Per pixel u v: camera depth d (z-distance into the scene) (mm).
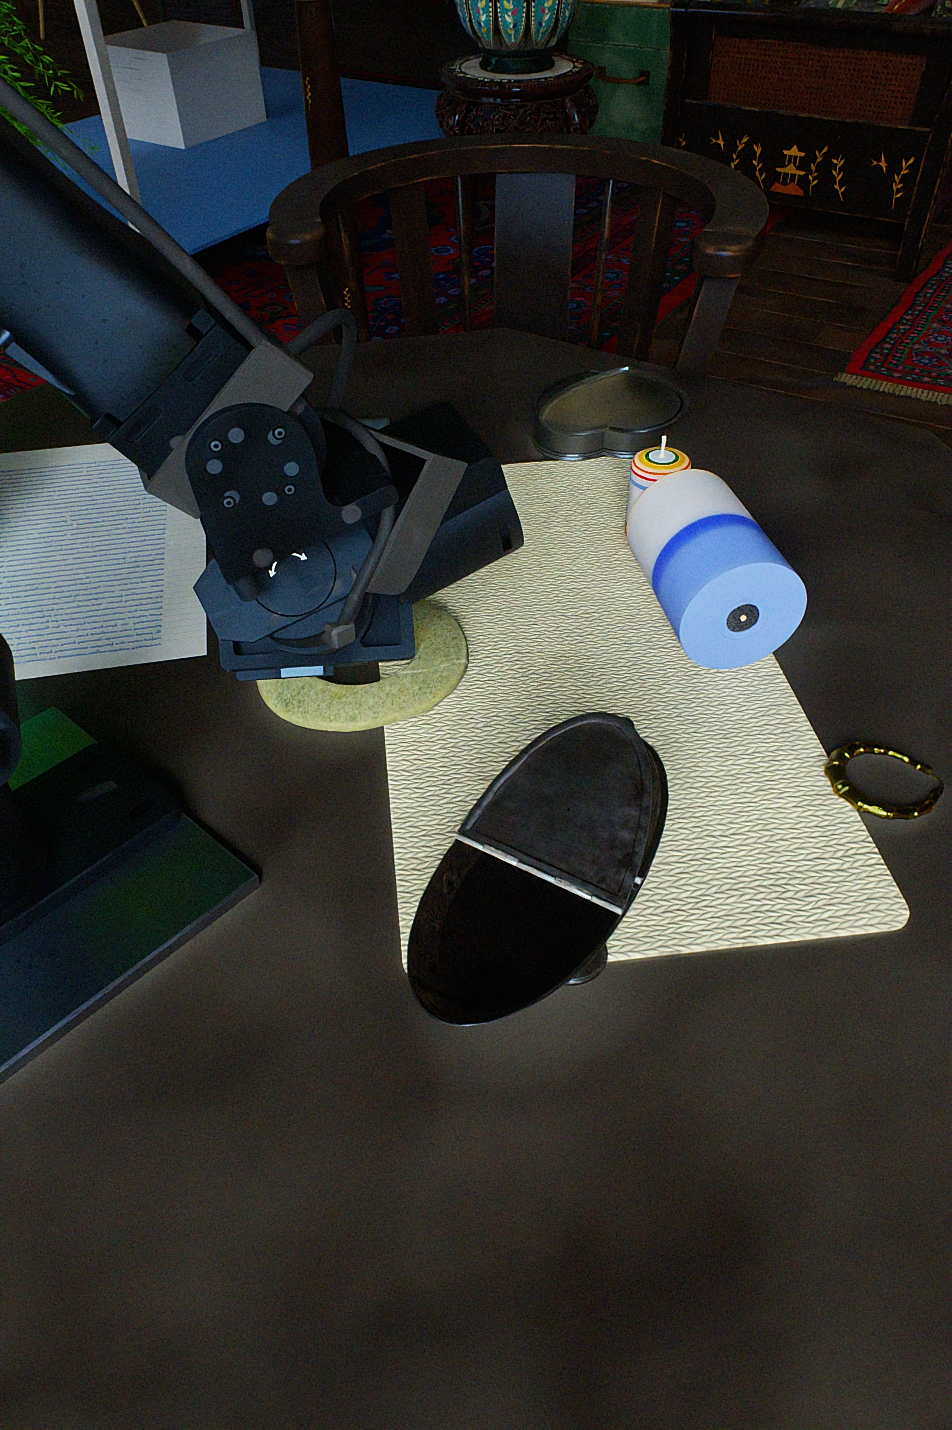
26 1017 448
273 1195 400
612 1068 435
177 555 727
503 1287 375
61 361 335
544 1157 408
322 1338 364
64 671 635
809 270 3071
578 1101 425
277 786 560
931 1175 401
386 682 597
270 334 376
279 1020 455
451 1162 408
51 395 916
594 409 744
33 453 839
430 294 1555
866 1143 411
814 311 2849
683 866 511
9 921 473
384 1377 355
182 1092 431
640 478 689
